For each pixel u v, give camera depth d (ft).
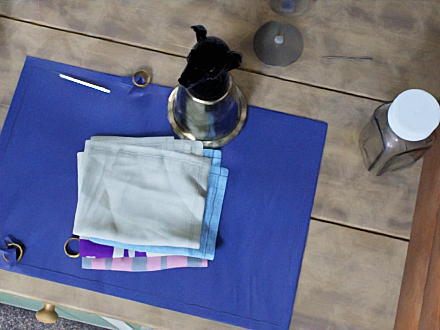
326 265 2.525
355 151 2.643
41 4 2.781
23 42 2.735
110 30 2.757
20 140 2.621
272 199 2.581
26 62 2.710
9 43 2.733
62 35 2.747
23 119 2.646
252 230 2.548
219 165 2.607
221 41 2.212
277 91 2.702
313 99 2.696
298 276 2.506
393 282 2.514
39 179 2.585
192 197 2.537
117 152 2.565
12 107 2.658
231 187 2.590
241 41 2.756
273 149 2.634
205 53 2.166
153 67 2.718
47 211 2.551
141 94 2.683
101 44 2.740
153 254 2.479
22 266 2.496
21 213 2.547
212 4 2.797
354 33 2.776
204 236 2.510
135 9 2.784
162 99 2.678
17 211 2.549
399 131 2.255
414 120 2.238
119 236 2.441
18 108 2.658
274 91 2.702
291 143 2.642
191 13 2.784
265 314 2.468
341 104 2.693
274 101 2.690
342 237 2.554
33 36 2.743
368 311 2.484
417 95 2.262
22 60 2.715
